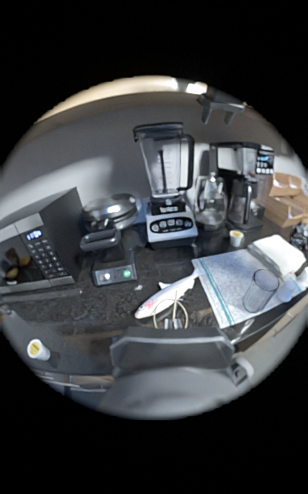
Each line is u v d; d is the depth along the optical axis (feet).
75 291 1.433
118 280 1.428
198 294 1.233
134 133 1.344
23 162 1.530
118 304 1.257
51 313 1.199
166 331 0.419
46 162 1.674
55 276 1.376
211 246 1.767
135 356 0.299
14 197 1.785
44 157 1.619
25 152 1.451
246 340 2.361
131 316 1.143
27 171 1.640
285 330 2.748
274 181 2.012
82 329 1.060
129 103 1.320
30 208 1.365
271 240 1.505
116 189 2.196
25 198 1.870
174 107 1.572
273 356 2.320
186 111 1.625
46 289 1.487
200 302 1.163
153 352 0.318
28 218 0.984
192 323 1.020
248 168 1.330
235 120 1.726
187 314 1.092
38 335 0.978
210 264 1.497
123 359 0.285
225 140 1.956
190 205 2.585
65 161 1.760
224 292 1.182
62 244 1.354
